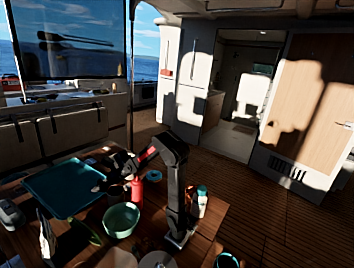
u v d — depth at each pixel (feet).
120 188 2.719
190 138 10.270
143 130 11.295
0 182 3.856
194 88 9.219
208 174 7.602
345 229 5.525
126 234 2.073
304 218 5.812
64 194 2.681
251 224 5.376
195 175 7.432
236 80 13.995
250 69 13.191
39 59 4.325
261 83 13.035
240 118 14.667
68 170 3.222
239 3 5.617
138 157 2.151
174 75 11.172
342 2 4.417
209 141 10.832
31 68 4.255
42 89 8.749
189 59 8.918
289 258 4.471
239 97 14.235
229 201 6.212
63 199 2.589
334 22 5.596
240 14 6.784
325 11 5.058
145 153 2.052
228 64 13.996
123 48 6.275
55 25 4.267
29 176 2.890
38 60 4.319
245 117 14.409
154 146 1.919
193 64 8.871
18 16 3.750
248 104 13.989
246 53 13.036
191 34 8.487
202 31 8.148
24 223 2.135
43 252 1.638
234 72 13.909
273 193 6.874
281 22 6.400
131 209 2.429
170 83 11.517
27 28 3.957
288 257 4.495
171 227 2.055
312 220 5.762
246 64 13.250
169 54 10.948
